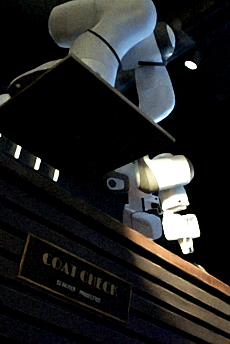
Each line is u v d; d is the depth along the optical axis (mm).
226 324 1325
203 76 4224
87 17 1029
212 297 1323
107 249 1096
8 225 929
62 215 1034
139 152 911
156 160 1382
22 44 4044
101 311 1012
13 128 900
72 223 1047
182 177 1371
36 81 786
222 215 5411
